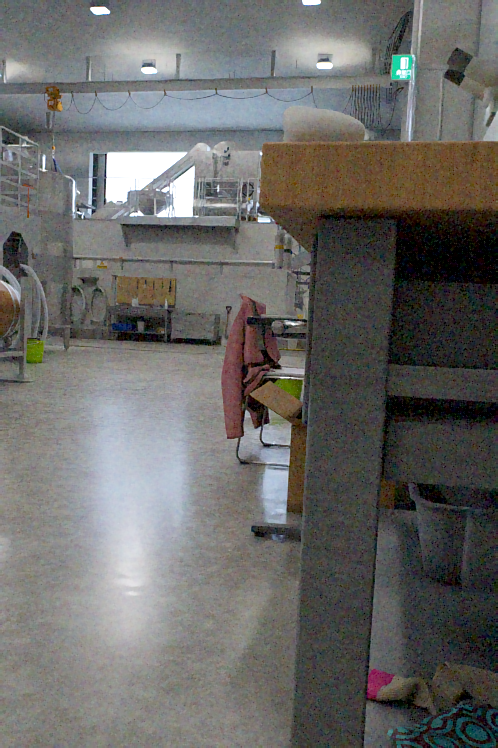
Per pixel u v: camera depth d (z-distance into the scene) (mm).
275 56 18016
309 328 500
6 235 9155
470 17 5376
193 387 6733
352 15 15712
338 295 441
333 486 451
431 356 507
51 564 1877
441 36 5431
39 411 4666
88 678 1303
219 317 17111
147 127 24109
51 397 5439
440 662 944
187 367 9316
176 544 2091
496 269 766
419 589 1203
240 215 17122
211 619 1584
